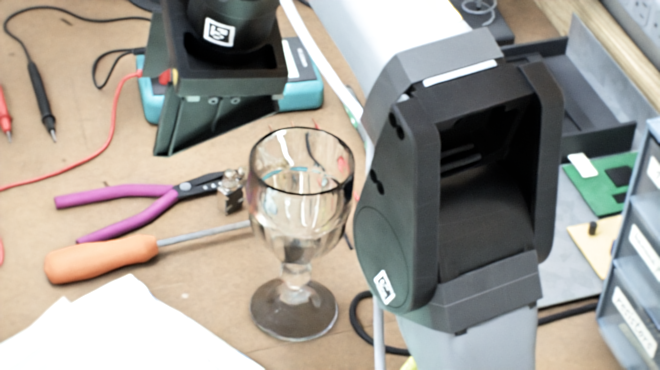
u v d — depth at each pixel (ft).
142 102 4.464
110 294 3.772
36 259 3.959
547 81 2.228
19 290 3.865
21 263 3.944
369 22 2.277
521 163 2.384
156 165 4.293
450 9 2.310
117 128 4.416
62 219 4.089
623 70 4.563
